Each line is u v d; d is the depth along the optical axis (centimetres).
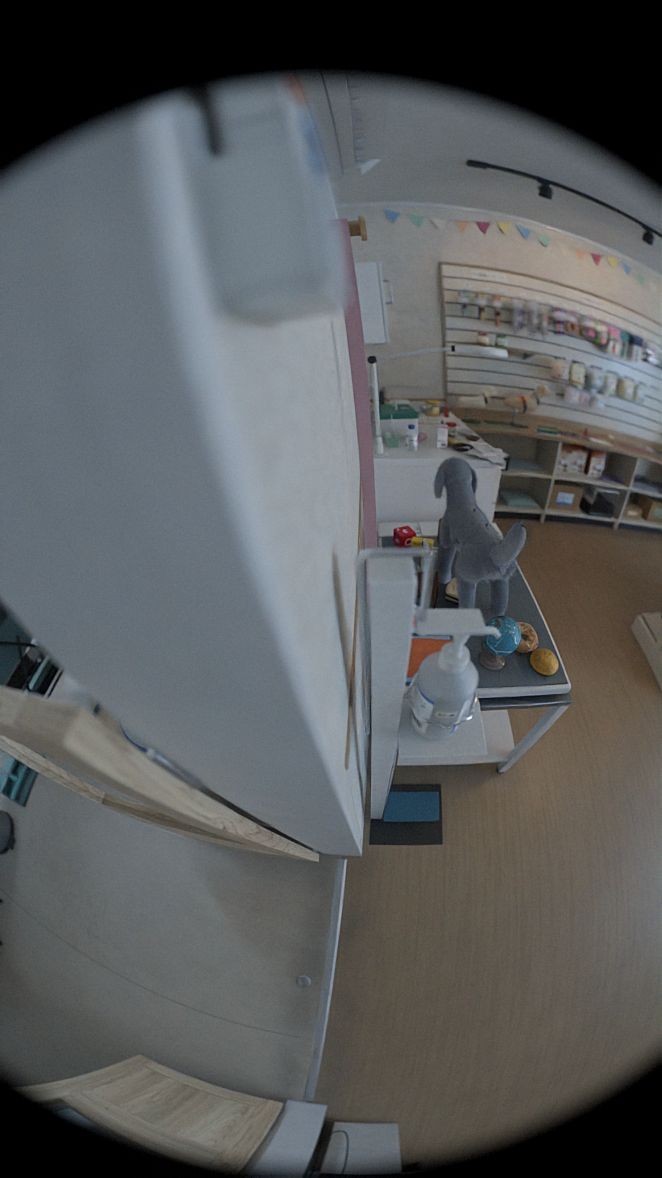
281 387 12.0
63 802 114.1
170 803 23.4
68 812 110.7
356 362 35.0
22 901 74.9
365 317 90.2
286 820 38.9
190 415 5.2
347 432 49.7
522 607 82.6
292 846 60.2
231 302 5.6
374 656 32.8
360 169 35.9
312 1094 27.7
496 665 70.6
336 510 31.1
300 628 15.8
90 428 5.3
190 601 9.1
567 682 64.4
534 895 71.7
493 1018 42.6
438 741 43.2
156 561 8.1
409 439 108.1
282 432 12.4
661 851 61.6
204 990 61.4
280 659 10.8
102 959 64.5
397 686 36.5
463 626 29.6
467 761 98.9
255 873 93.9
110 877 91.0
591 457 178.1
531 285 110.5
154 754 21.8
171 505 6.8
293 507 14.5
